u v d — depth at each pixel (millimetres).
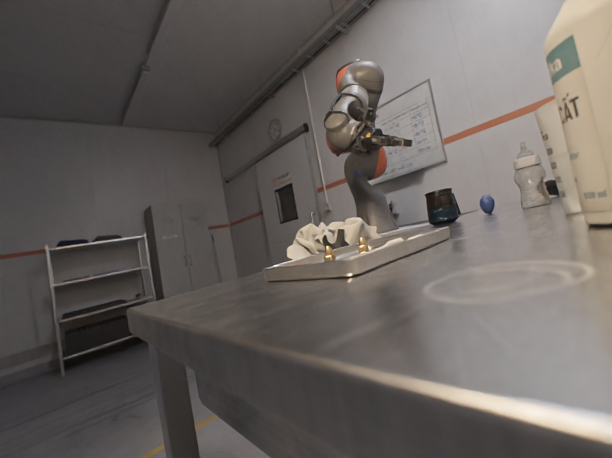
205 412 1975
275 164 4497
